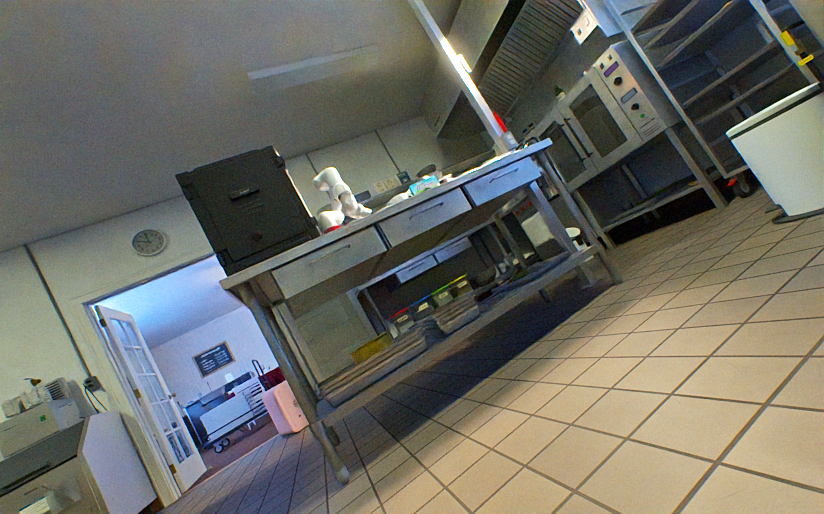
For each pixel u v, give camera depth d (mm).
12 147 2379
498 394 1271
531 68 3676
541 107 3967
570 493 625
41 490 2373
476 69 4019
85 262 3313
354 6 2713
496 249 4616
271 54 2715
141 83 2405
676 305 1160
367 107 4017
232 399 5131
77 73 2163
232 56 2562
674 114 2282
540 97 3919
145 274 3409
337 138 4283
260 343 10176
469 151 4904
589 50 3261
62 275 3240
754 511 444
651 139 2397
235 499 1916
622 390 849
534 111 4071
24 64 1997
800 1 661
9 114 2189
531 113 4119
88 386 3021
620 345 1099
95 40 2055
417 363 1414
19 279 3151
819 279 866
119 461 2764
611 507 553
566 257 1900
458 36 3142
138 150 2894
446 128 4247
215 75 2630
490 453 906
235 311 10160
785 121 1260
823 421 510
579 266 2150
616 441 689
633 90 2291
